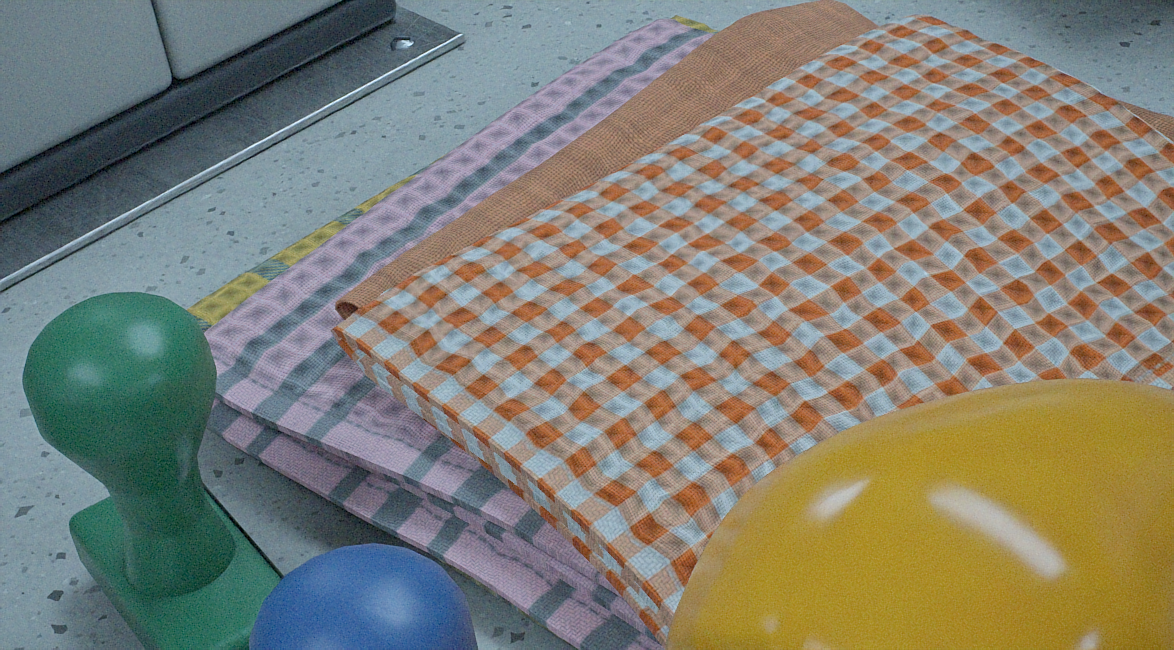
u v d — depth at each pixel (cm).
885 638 26.5
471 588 40.7
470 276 43.4
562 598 38.9
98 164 54.7
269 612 30.2
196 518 38.8
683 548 37.6
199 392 36.6
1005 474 27.8
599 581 38.4
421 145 54.6
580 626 38.5
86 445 36.0
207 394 36.9
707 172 45.4
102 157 54.6
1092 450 28.7
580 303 42.1
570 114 50.6
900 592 26.7
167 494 37.9
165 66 54.9
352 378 43.3
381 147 54.8
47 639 41.2
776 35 51.2
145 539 38.6
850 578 27.1
